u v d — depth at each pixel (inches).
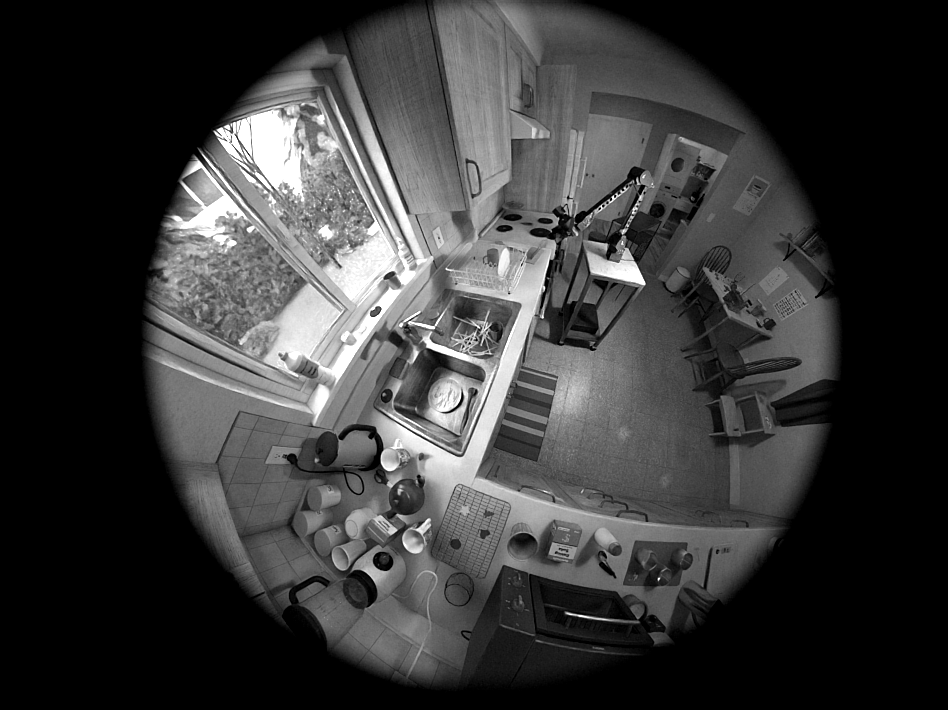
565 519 16.55
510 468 40.52
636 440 46.83
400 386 28.76
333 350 23.07
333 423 21.87
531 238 49.22
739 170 24.11
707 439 40.04
